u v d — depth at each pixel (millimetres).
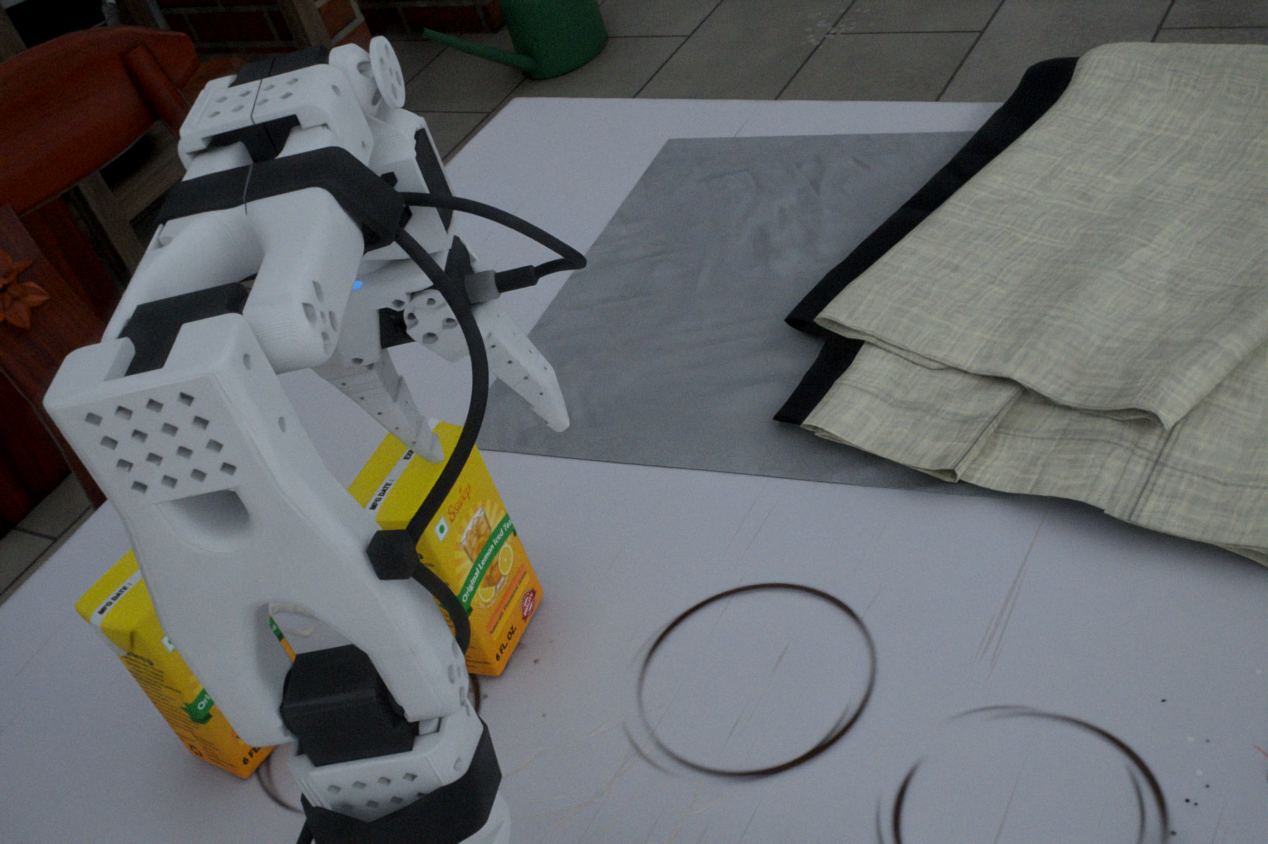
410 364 846
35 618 757
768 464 691
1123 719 531
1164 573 577
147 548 372
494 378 811
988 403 657
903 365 696
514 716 613
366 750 425
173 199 423
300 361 368
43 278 988
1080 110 805
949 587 602
